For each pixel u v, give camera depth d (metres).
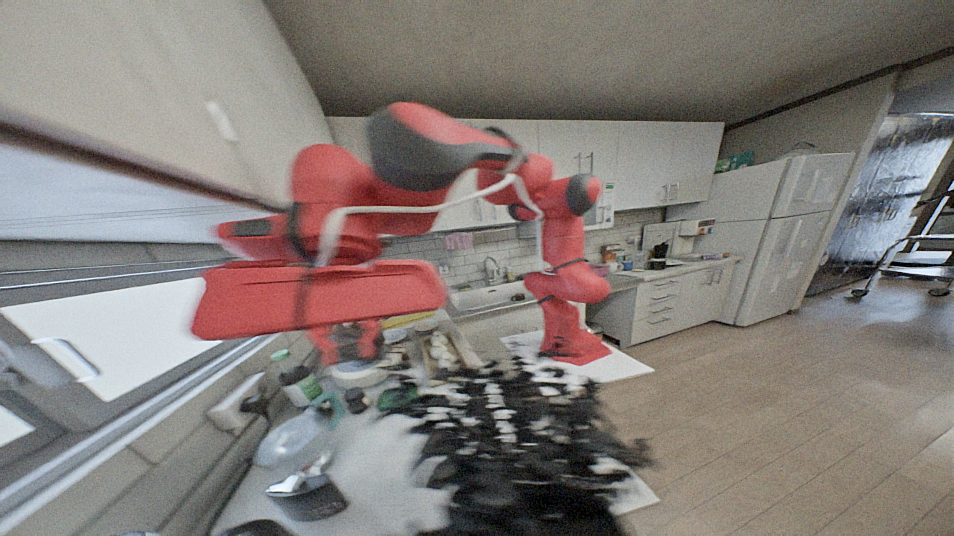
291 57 0.561
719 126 1.451
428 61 0.801
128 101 0.126
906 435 0.843
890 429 0.871
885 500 0.676
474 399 0.185
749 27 0.830
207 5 0.242
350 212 0.192
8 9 0.090
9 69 0.085
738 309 1.685
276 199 0.261
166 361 0.400
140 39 0.146
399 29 0.670
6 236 0.225
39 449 0.269
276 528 0.198
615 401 1.172
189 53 0.190
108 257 0.319
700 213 1.722
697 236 1.781
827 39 0.948
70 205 0.163
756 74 1.141
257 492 0.352
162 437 0.317
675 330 1.655
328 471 0.371
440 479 0.144
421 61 0.797
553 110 1.243
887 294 1.958
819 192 1.387
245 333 0.150
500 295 1.619
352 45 0.703
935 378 1.070
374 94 0.936
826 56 1.065
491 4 0.631
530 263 1.734
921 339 1.346
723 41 0.884
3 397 0.258
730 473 0.793
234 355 0.501
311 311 0.169
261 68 0.340
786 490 0.728
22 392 0.260
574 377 0.579
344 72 0.803
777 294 1.661
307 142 0.467
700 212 1.721
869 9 0.817
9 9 0.090
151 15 0.162
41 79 0.093
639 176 1.397
